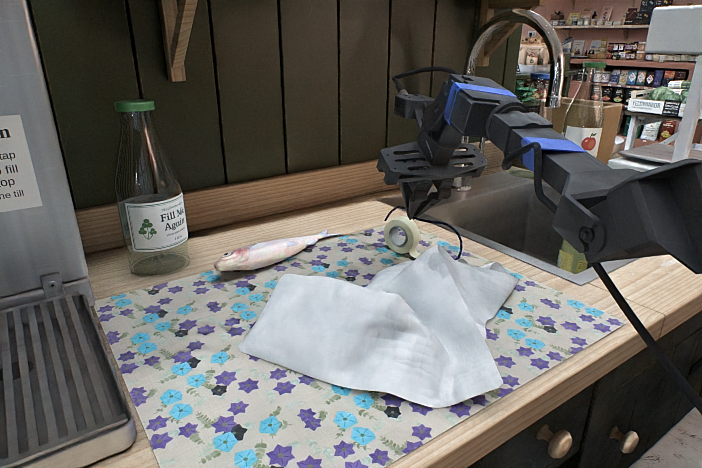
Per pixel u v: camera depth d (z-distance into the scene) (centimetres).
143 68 74.6
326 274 70.0
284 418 43.8
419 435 42.0
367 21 94.3
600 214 31.5
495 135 47.7
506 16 88.7
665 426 88.9
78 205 75.3
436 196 67.8
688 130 107.5
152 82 75.9
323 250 77.7
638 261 74.6
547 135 44.3
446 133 60.4
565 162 39.5
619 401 70.8
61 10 66.6
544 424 57.6
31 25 49.6
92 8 68.6
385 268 71.8
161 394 46.6
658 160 116.1
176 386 47.7
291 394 46.7
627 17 560.2
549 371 50.2
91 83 71.3
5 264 54.7
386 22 96.9
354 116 99.5
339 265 72.7
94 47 70.1
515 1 102.1
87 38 69.3
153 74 75.7
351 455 39.9
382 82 100.8
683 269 72.1
